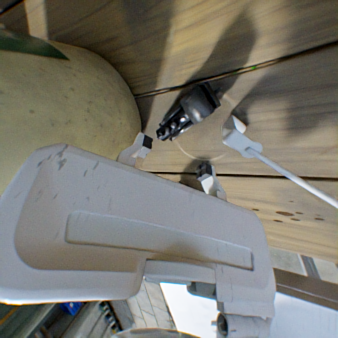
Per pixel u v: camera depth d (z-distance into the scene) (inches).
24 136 5.00
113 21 8.36
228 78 7.48
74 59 7.32
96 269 2.90
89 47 9.43
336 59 6.17
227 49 7.07
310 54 6.34
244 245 5.56
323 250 9.52
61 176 3.56
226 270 4.72
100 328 127.81
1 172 4.68
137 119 9.64
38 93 5.48
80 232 3.39
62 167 3.64
